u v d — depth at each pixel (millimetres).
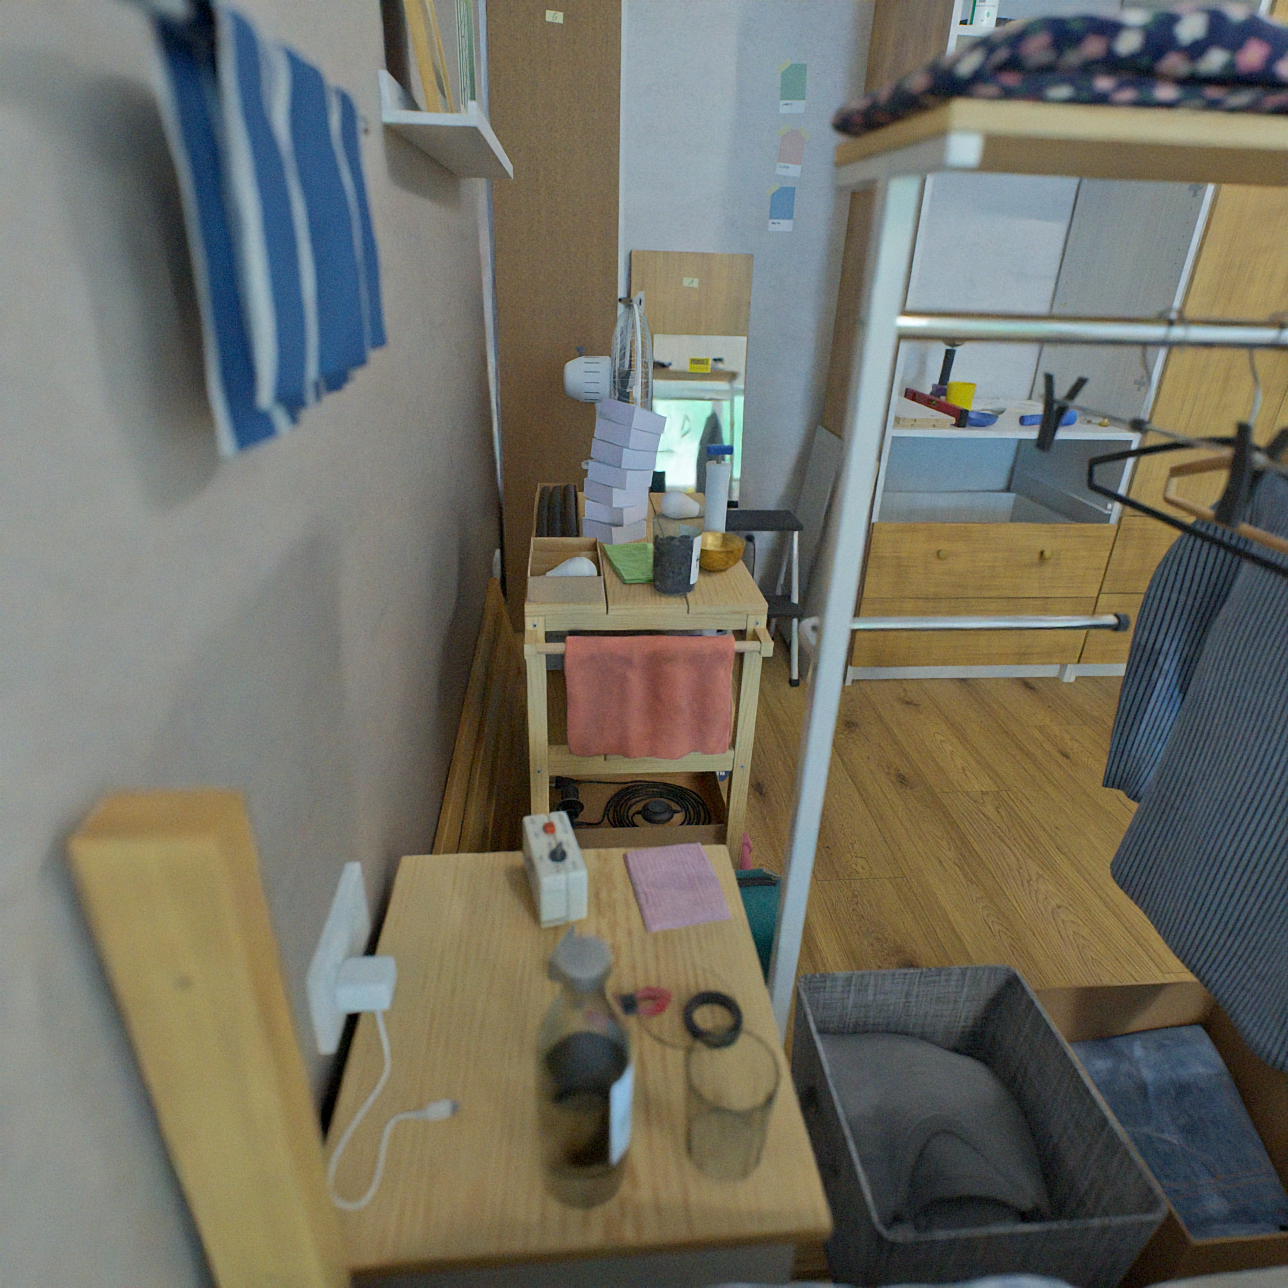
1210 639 1020
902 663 2552
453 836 1364
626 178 2438
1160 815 1103
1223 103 509
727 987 824
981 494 2865
